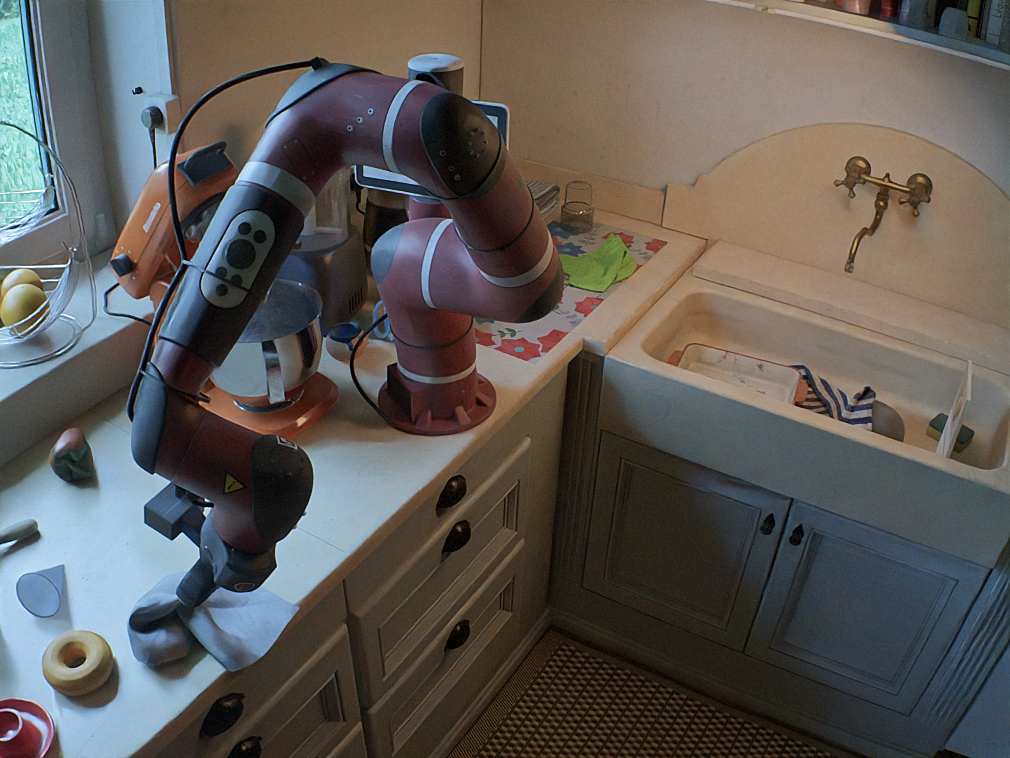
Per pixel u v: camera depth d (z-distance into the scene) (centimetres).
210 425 85.4
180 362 84.0
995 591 152.9
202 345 84.8
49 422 142.6
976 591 155.4
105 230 173.8
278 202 88.5
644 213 225.9
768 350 198.8
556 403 183.0
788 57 188.3
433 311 138.8
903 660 174.3
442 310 139.9
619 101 216.8
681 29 198.8
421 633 156.7
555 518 209.5
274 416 145.0
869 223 193.6
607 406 180.9
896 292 196.8
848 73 182.4
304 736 132.9
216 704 107.5
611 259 198.1
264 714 117.2
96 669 98.6
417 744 171.6
